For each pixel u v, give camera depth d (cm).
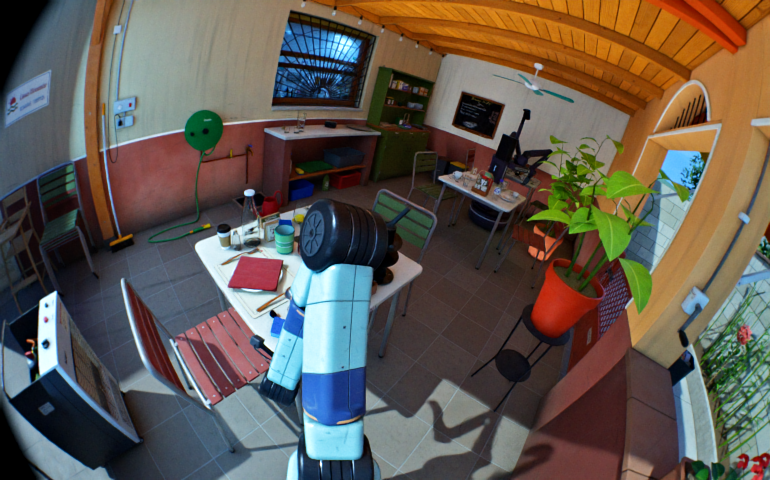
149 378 93.4
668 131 134.8
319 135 279.5
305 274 37.9
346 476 30.4
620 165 288.6
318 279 34.4
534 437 125.3
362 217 35.9
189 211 226.8
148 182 170.6
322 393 31.8
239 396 114.0
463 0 164.4
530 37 211.4
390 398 143.7
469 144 492.3
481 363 181.9
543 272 320.1
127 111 119.8
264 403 116.8
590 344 170.7
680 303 72.5
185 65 146.5
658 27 79.0
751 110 35.4
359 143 376.2
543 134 413.5
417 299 223.7
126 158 139.2
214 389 77.2
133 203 163.0
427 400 148.1
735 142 48.9
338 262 33.8
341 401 32.9
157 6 84.3
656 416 58.4
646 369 78.5
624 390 75.4
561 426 105.5
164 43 115.1
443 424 136.2
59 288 78.5
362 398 35.7
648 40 100.6
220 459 81.1
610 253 84.1
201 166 217.5
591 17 117.2
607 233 85.7
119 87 100.6
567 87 360.5
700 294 62.9
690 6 41.0
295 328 40.1
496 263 307.7
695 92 101.8
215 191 246.2
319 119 320.7
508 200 263.3
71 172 84.8
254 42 190.0
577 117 371.1
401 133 409.5
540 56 271.0
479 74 430.9
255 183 289.2
